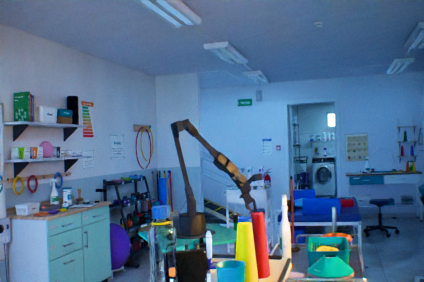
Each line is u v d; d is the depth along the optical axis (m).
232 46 5.797
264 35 5.401
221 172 9.832
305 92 9.301
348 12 4.535
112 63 6.518
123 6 4.052
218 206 9.653
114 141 6.506
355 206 6.693
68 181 5.349
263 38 5.552
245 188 2.064
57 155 4.858
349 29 5.234
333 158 12.874
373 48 6.356
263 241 1.366
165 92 7.979
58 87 5.209
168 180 7.688
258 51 6.314
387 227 7.251
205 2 4.069
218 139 9.857
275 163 9.480
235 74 8.252
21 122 4.223
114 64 6.577
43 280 4.131
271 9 4.363
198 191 7.784
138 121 7.319
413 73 8.661
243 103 9.690
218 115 9.860
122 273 5.704
